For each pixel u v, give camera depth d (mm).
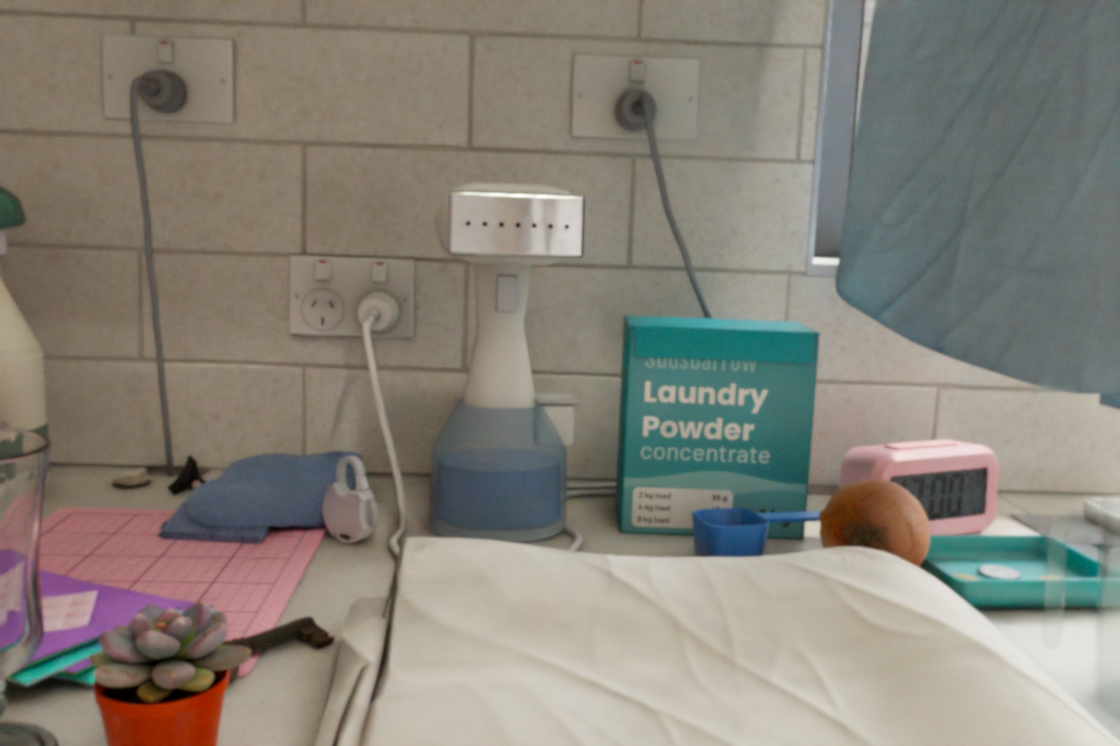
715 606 581
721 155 958
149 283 904
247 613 644
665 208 885
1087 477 1016
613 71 935
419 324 976
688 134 946
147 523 813
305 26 933
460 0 931
